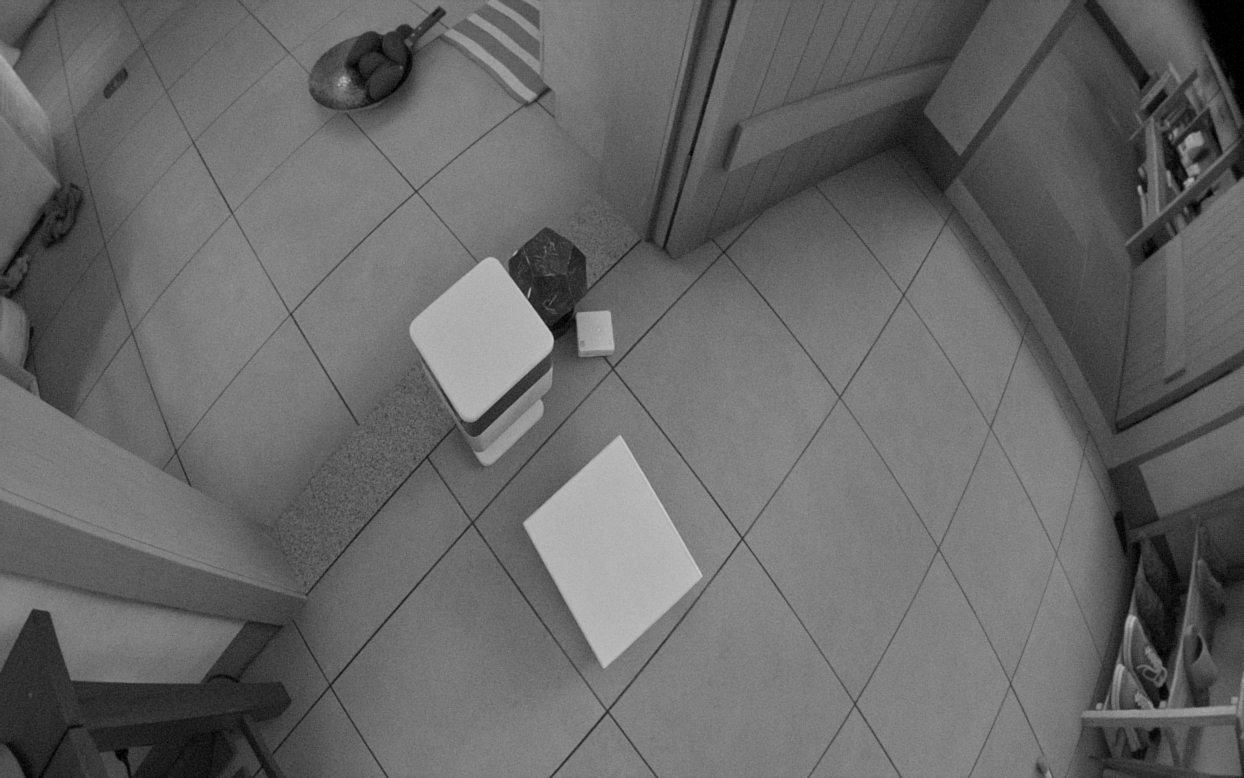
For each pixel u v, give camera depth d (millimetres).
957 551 1005
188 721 595
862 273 1129
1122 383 1111
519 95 1190
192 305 1088
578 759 926
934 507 1023
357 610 966
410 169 1154
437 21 1173
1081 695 935
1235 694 502
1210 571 647
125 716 462
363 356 1061
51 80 1352
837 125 948
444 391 789
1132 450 960
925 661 959
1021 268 1178
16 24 1432
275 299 1088
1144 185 1427
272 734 918
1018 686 945
